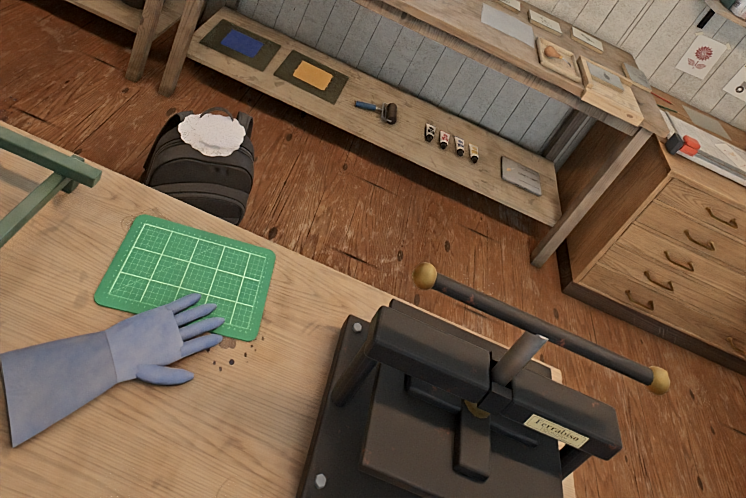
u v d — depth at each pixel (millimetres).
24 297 834
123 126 2110
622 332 2349
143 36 2221
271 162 2284
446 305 2074
